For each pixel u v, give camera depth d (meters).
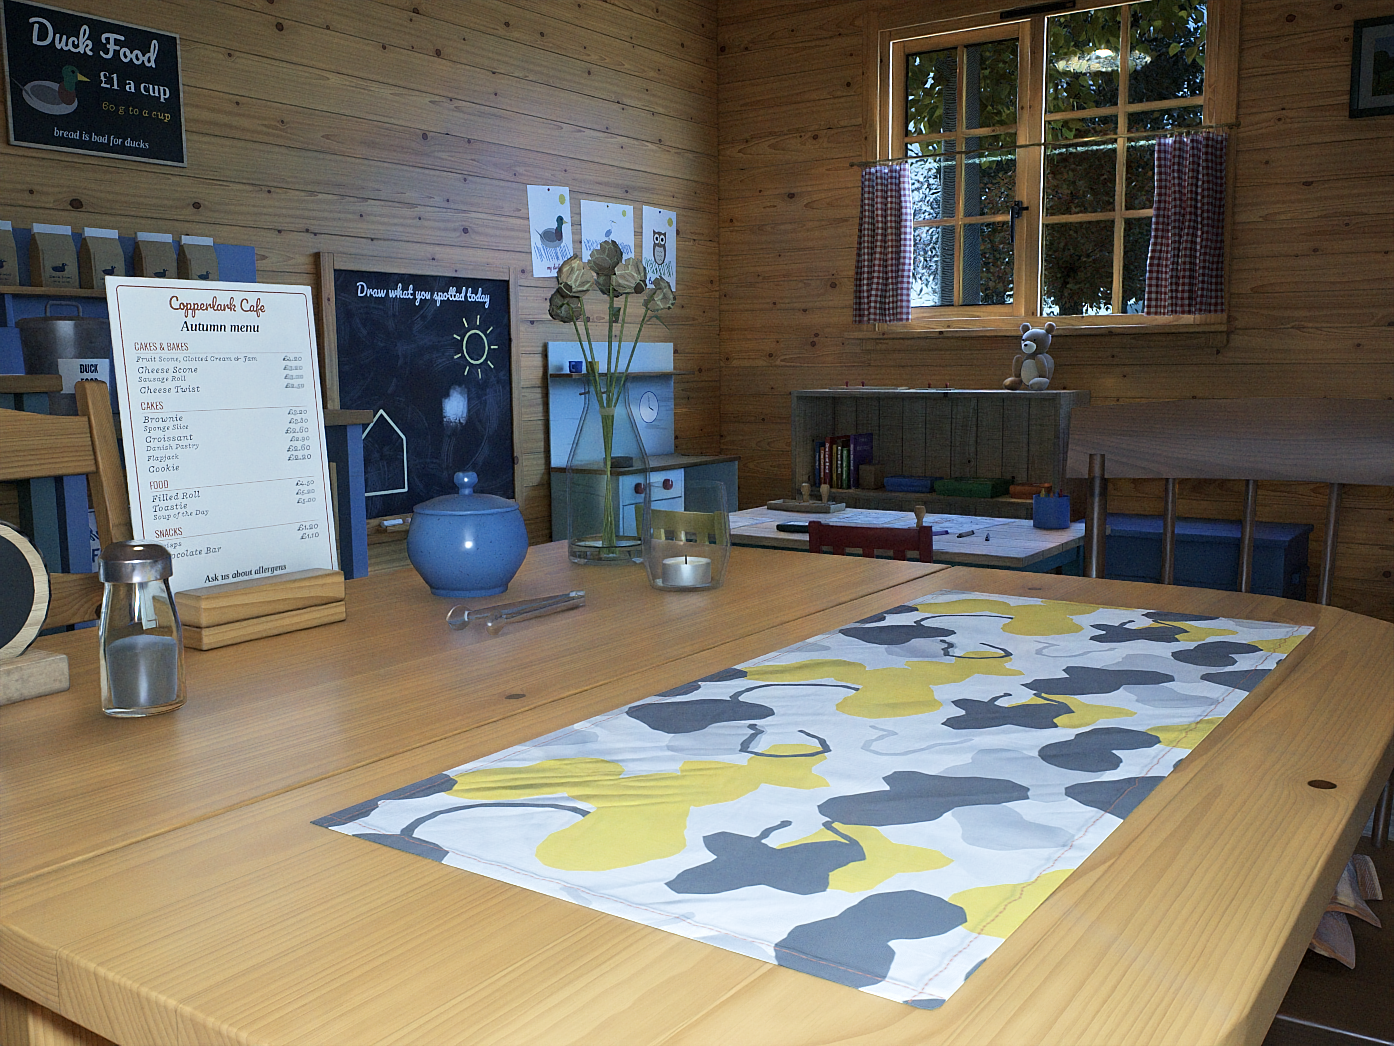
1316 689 0.665
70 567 2.588
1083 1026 0.333
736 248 5.119
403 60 3.759
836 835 0.465
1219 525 3.914
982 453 4.608
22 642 0.677
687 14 4.889
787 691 0.666
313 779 0.536
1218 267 4.074
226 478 0.819
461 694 0.669
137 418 0.769
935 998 0.347
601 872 0.433
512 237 4.184
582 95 4.422
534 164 4.247
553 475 4.385
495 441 4.161
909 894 0.414
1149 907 0.405
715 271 5.158
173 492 0.788
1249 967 0.365
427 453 3.920
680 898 0.412
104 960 0.374
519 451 4.246
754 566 1.071
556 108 4.317
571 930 0.392
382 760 0.559
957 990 0.353
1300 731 0.591
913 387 4.754
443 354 3.948
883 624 0.830
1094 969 0.364
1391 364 3.863
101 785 0.529
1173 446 1.344
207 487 0.808
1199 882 0.424
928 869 0.434
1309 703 0.639
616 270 1.047
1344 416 1.262
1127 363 4.304
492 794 0.512
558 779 0.529
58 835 0.474
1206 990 0.352
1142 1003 0.345
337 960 0.373
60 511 2.583
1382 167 3.818
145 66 3.085
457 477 0.953
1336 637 0.786
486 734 0.597
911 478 4.568
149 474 0.775
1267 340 4.051
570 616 0.869
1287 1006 0.917
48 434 1.352
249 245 3.372
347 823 0.481
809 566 1.068
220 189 3.290
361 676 0.709
